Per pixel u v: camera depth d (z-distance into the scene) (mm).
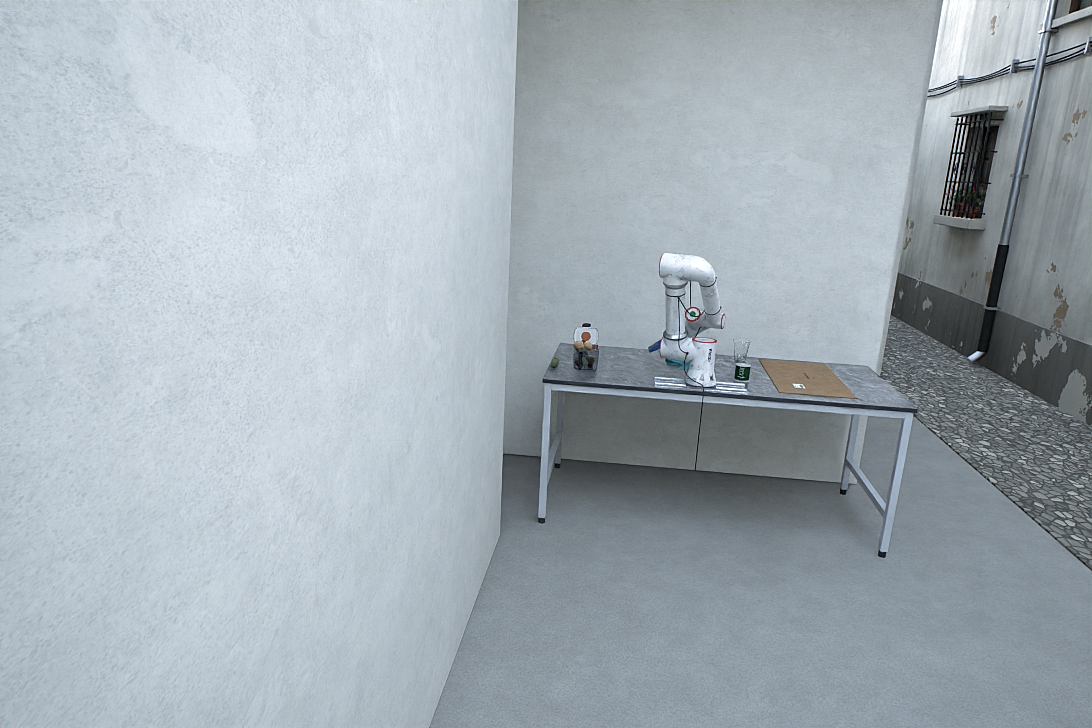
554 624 2978
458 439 2507
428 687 2332
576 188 4225
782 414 4425
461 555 2712
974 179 7907
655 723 2465
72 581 726
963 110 8147
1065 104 6524
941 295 8766
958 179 8582
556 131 4157
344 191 1346
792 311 4263
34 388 661
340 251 1349
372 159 1478
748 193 4125
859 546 3736
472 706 2503
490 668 2697
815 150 4028
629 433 4566
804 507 4154
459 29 2097
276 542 1175
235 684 1074
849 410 3469
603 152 4157
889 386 3774
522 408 4604
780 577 3410
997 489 4528
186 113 855
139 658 842
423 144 1827
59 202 673
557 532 3734
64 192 679
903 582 3415
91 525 748
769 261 4206
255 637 1126
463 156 2266
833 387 3694
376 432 1633
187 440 907
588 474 4465
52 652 706
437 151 1962
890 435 5417
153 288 819
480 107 2457
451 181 2139
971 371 7388
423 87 1790
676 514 3995
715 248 4222
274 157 1073
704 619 3059
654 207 4203
